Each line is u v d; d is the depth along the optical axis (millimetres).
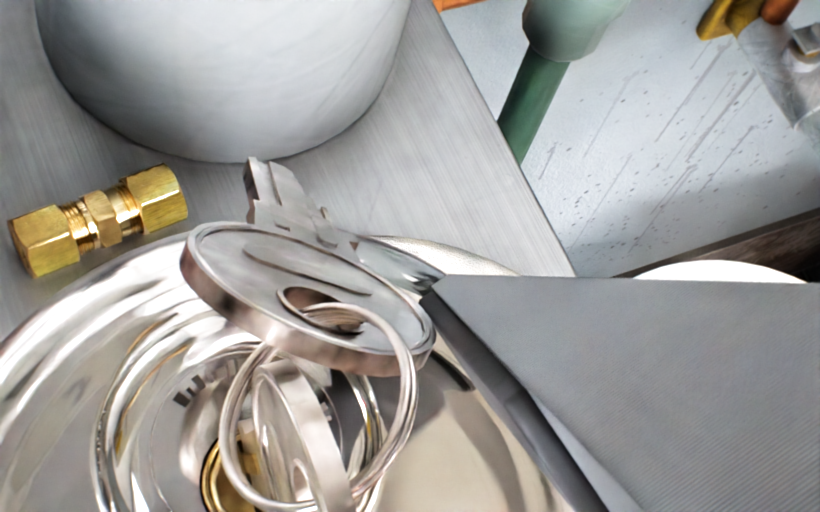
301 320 95
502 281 105
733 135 968
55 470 111
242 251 104
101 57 309
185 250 100
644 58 779
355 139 351
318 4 284
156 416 110
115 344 114
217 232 106
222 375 112
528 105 454
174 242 122
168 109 316
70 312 116
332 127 342
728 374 68
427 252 307
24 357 114
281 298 97
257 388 99
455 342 100
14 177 326
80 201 311
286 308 96
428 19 377
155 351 112
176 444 110
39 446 111
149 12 284
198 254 98
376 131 354
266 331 93
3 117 333
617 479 65
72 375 113
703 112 900
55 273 315
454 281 113
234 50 292
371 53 323
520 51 703
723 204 1115
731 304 75
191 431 111
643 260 1167
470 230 344
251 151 334
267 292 98
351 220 339
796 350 66
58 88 341
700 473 61
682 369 72
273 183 127
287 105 318
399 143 353
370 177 346
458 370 123
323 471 85
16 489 110
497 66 708
